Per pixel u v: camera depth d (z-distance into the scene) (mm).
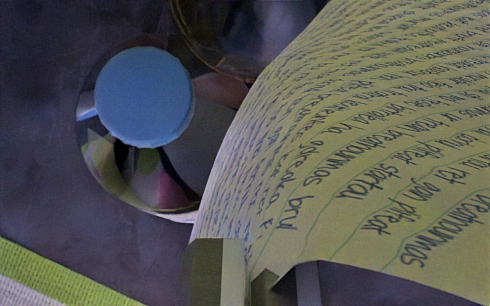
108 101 385
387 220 166
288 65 292
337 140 196
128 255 651
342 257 157
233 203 225
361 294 647
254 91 318
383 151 192
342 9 362
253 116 269
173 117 385
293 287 164
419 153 194
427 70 262
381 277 647
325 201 174
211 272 168
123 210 653
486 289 150
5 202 654
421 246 159
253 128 257
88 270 650
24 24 662
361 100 223
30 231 652
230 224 218
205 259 172
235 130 305
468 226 167
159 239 651
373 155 190
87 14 662
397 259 156
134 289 649
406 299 646
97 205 653
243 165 241
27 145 656
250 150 242
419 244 160
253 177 216
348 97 225
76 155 655
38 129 657
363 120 208
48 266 647
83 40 661
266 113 251
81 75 659
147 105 385
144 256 650
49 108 658
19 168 655
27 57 660
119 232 652
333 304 647
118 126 385
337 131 200
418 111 221
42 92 659
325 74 256
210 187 292
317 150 192
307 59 284
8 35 661
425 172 185
